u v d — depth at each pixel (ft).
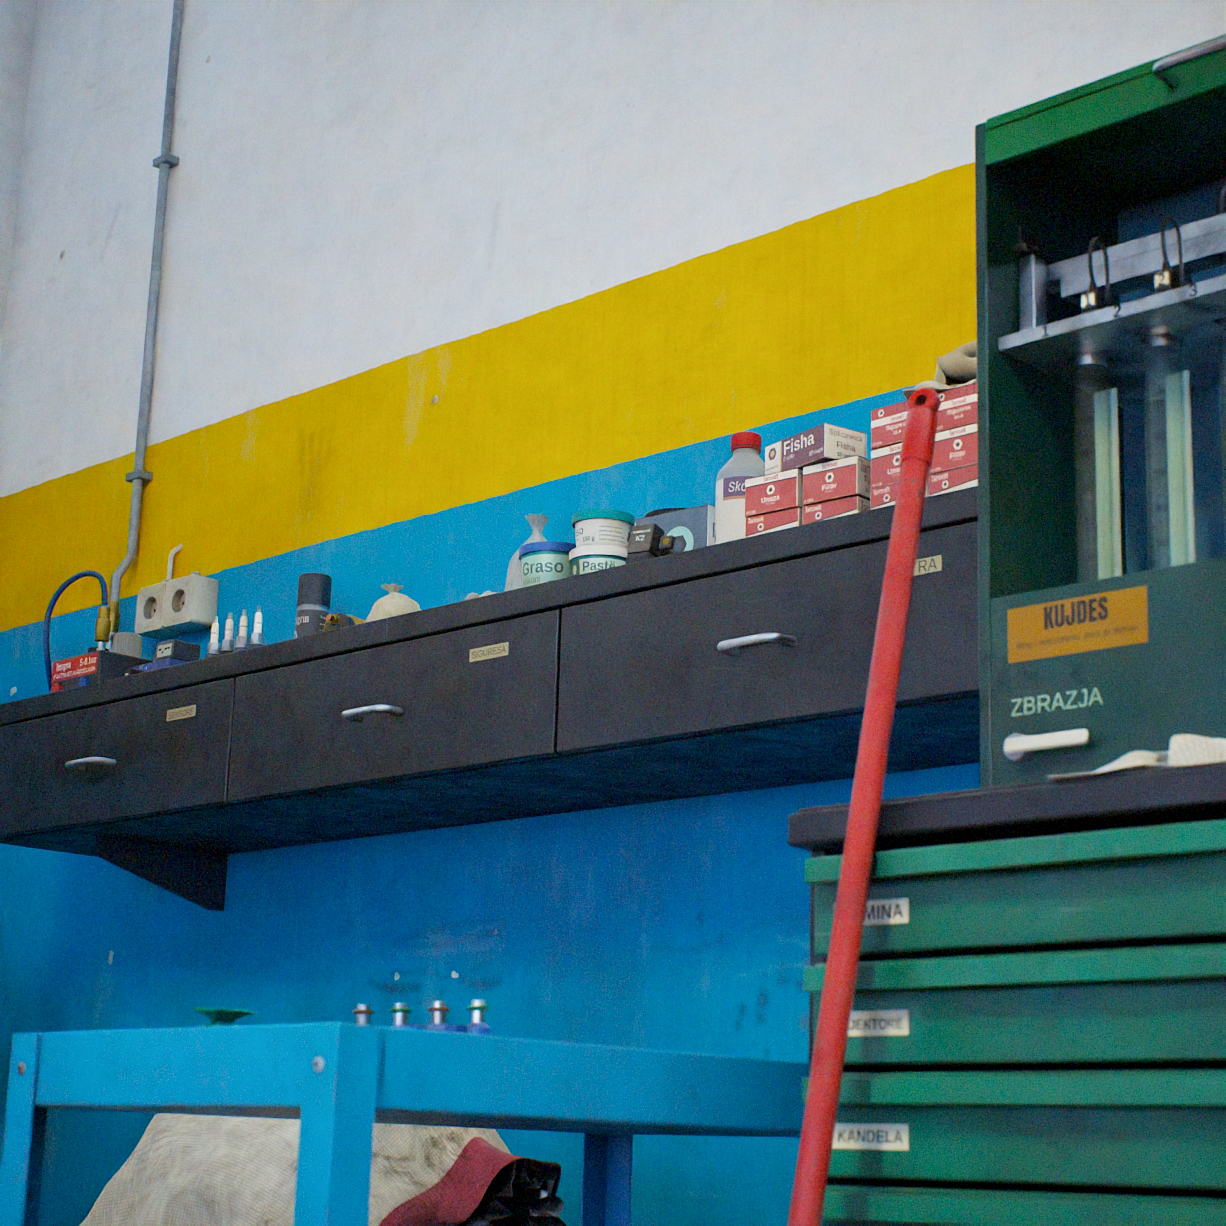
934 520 7.579
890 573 5.756
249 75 13.132
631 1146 7.097
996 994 5.245
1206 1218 4.679
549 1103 5.265
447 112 11.708
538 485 10.636
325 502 11.799
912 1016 5.400
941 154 9.268
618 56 10.831
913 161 9.369
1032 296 6.414
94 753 10.952
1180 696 5.657
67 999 12.603
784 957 9.031
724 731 8.146
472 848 10.469
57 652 13.394
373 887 10.918
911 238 9.295
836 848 5.772
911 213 9.321
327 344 12.062
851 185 9.590
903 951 5.465
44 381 14.130
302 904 11.281
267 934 11.435
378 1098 4.908
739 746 8.369
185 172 13.425
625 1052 5.468
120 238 13.812
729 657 8.118
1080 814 5.166
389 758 9.361
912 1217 5.191
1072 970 5.019
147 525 12.968
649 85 10.631
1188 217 6.744
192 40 13.664
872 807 5.473
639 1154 9.373
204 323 12.957
